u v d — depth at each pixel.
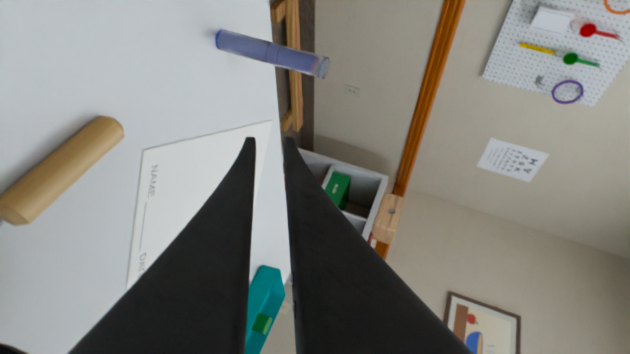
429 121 2.441
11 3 0.146
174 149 0.268
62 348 0.223
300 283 0.072
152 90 0.232
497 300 2.423
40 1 0.156
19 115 0.161
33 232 0.183
